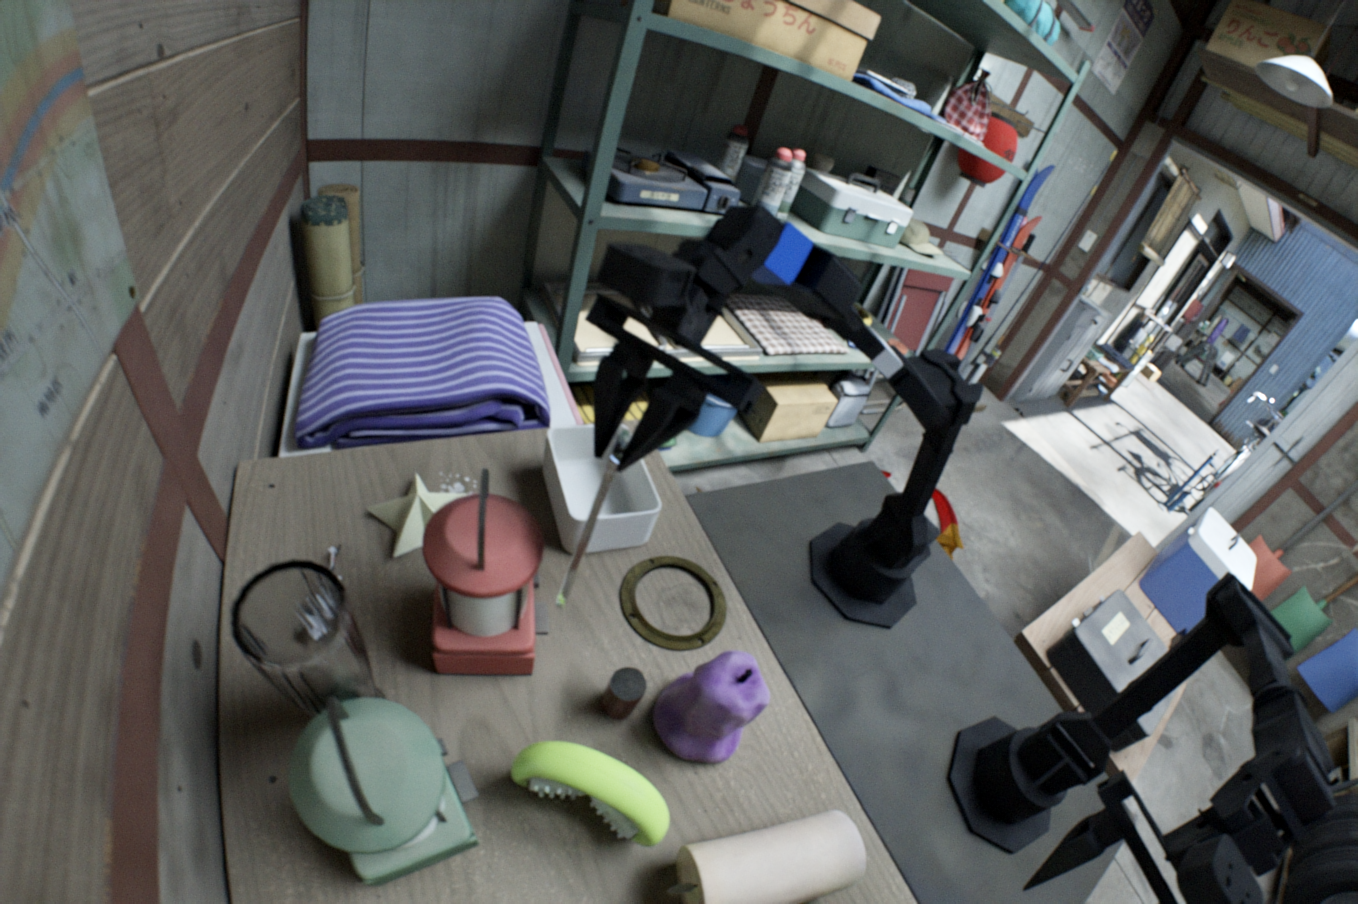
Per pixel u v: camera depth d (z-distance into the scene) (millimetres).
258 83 584
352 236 1043
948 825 574
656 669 536
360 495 578
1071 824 595
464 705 449
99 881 150
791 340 1732
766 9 866
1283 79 1019
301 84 870
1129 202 2304
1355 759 1161
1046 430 3239
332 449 739
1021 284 2834
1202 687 1812
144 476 315
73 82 181
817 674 713
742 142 1342
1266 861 181
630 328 1546
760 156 1594
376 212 1221
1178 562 1337
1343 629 1485
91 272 233
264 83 615
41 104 159
